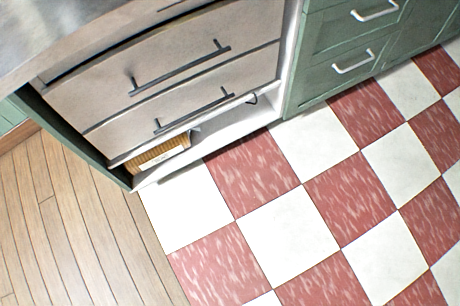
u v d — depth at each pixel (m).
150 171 1.117
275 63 0.866
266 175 1.244
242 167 1.261
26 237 1.187
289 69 0.893
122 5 0.400
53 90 0.536
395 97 1.344
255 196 1.215
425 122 1.290
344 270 1.090
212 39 0.654
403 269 1.067
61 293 1.095
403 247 1.100
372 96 1.351
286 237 1.151
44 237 1.187
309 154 1.266
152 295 1.092
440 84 1.364
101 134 0.748
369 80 1.383
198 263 1.132
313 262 1.110
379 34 0.913
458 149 1.232
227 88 0.862
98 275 1.125
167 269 1.128
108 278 1.120
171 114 0.837
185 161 1.124
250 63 0.808
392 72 1.396
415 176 1.202
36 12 0.421
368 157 1.247
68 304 1.078
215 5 0.583
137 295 1.093
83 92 0.590
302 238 1.146
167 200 1.227
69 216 1.218
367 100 1.344
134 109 0.733
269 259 1.125
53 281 1.114
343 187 1.207
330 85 1.112
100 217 1.212
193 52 0.662
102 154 0.913
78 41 0.410
